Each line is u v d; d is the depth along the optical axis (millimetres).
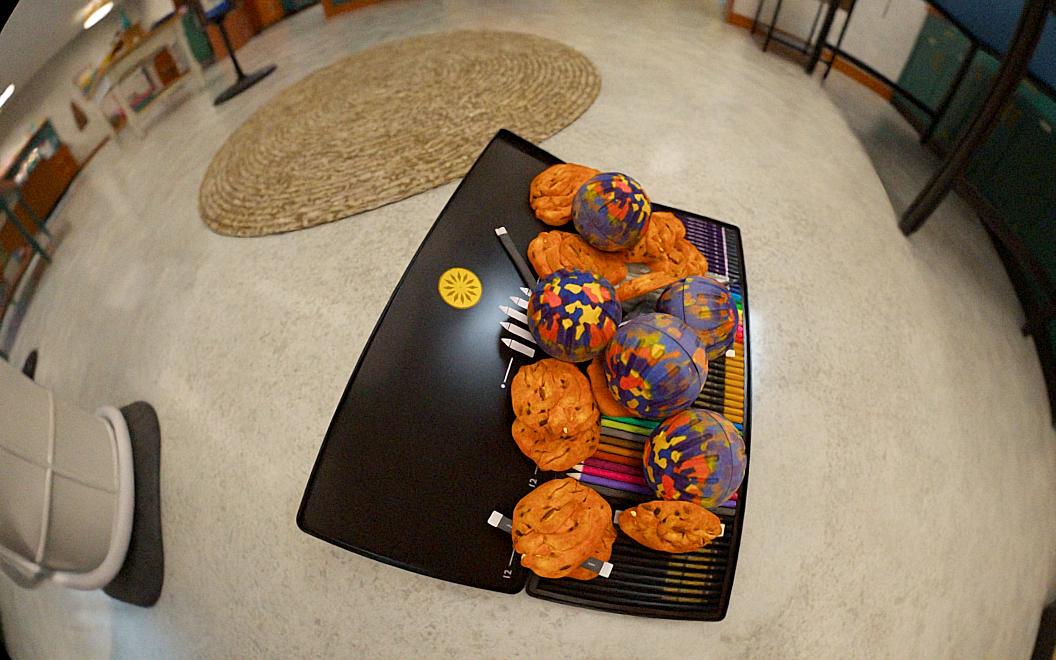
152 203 607
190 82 2011
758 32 1531
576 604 251
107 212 669
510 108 640
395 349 294
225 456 303
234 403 337
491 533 277
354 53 991
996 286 512
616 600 255
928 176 784
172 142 875
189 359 362
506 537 281
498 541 277
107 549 146
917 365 376
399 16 1410
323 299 413
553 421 290
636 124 631
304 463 311
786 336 397
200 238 492
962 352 388
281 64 1165
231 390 344
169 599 190
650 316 281
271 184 544
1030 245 407
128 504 199
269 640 206
